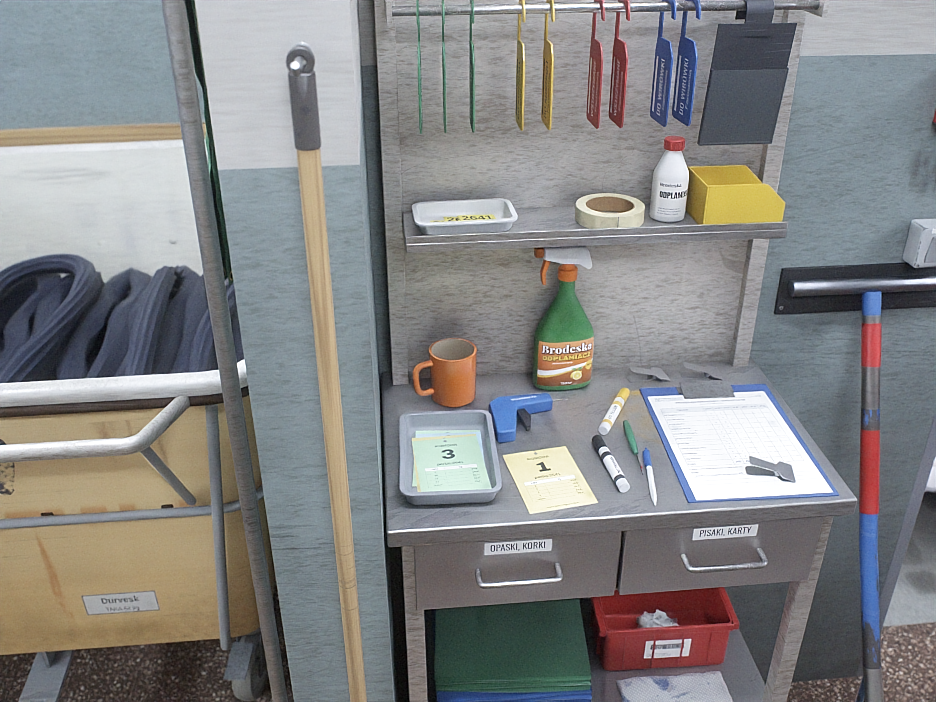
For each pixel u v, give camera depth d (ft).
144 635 6.387
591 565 4.521
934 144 5.141
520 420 4.977
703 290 5.328
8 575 5.942
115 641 6.397
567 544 4.438
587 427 4.972
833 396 5.940
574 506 4.380
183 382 5.166
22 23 9.173
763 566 4.477
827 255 5.425
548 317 5.112
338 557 3.868
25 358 7.303
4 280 8.718
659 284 5.280
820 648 7.134
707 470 4.609
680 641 5.505
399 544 4.267
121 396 5.141
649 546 4.497
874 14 4.749
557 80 4.648
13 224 9.427
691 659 5.591
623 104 4.291
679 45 4.394
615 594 5.902
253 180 3.195
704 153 4.916
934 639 7.677
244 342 3.501
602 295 5.280
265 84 3.039
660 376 5.396
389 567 5.687
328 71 3.039
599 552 4.484
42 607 6.134
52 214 9.428
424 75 4.571
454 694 5.151
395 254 4.966
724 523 4.403
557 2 4.460
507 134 4.760
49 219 9.446
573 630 5.403
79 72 9.461
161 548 5.953
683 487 4.491
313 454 3.786
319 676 4.426
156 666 7.470
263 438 3.723
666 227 4.612
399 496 4.455
